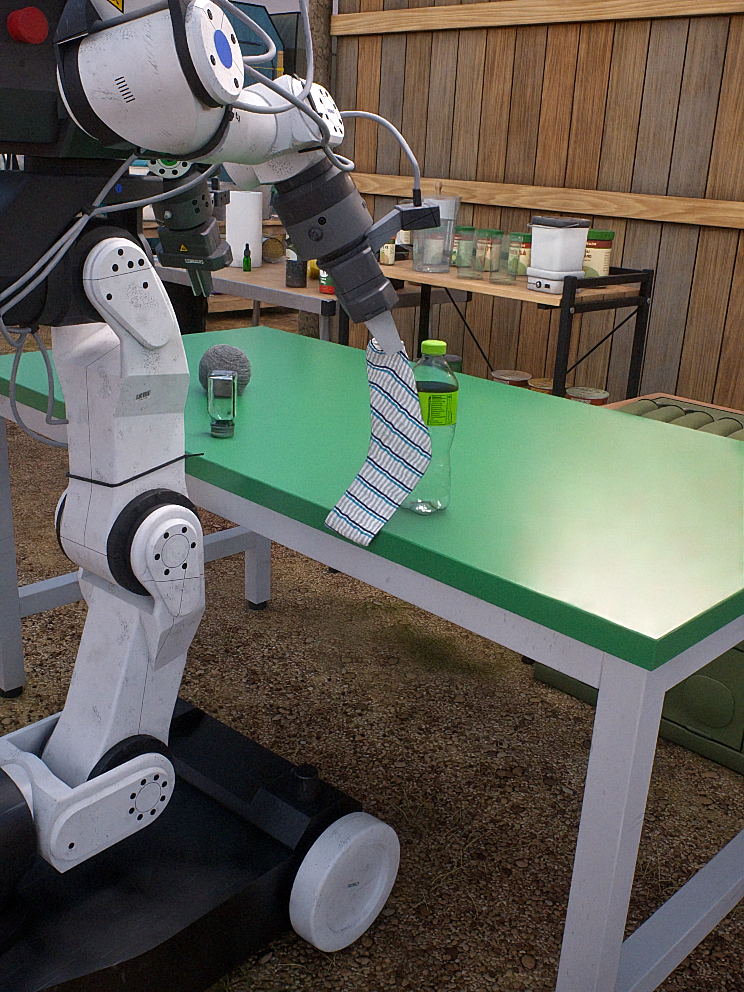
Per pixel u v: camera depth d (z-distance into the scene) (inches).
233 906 52.88
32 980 46.59
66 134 40.24
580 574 41.14
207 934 51.79
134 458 49.09
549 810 71.59
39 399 65.99
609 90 122.19
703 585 40.64
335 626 97.60
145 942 49.19
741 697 75.45
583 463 56.14
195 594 52.02
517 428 62.66
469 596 42.44
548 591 39.39
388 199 151.91
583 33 123.11
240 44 314.97
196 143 31.94
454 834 68.59
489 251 96.44
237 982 55.53
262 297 107.71
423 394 44.69
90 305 44.76
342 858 55.23
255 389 69.30
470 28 134.64
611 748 38.70
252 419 61.77
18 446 148.49
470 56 135.86
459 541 44.01
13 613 80.38
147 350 46.77
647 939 48.07
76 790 49.83
